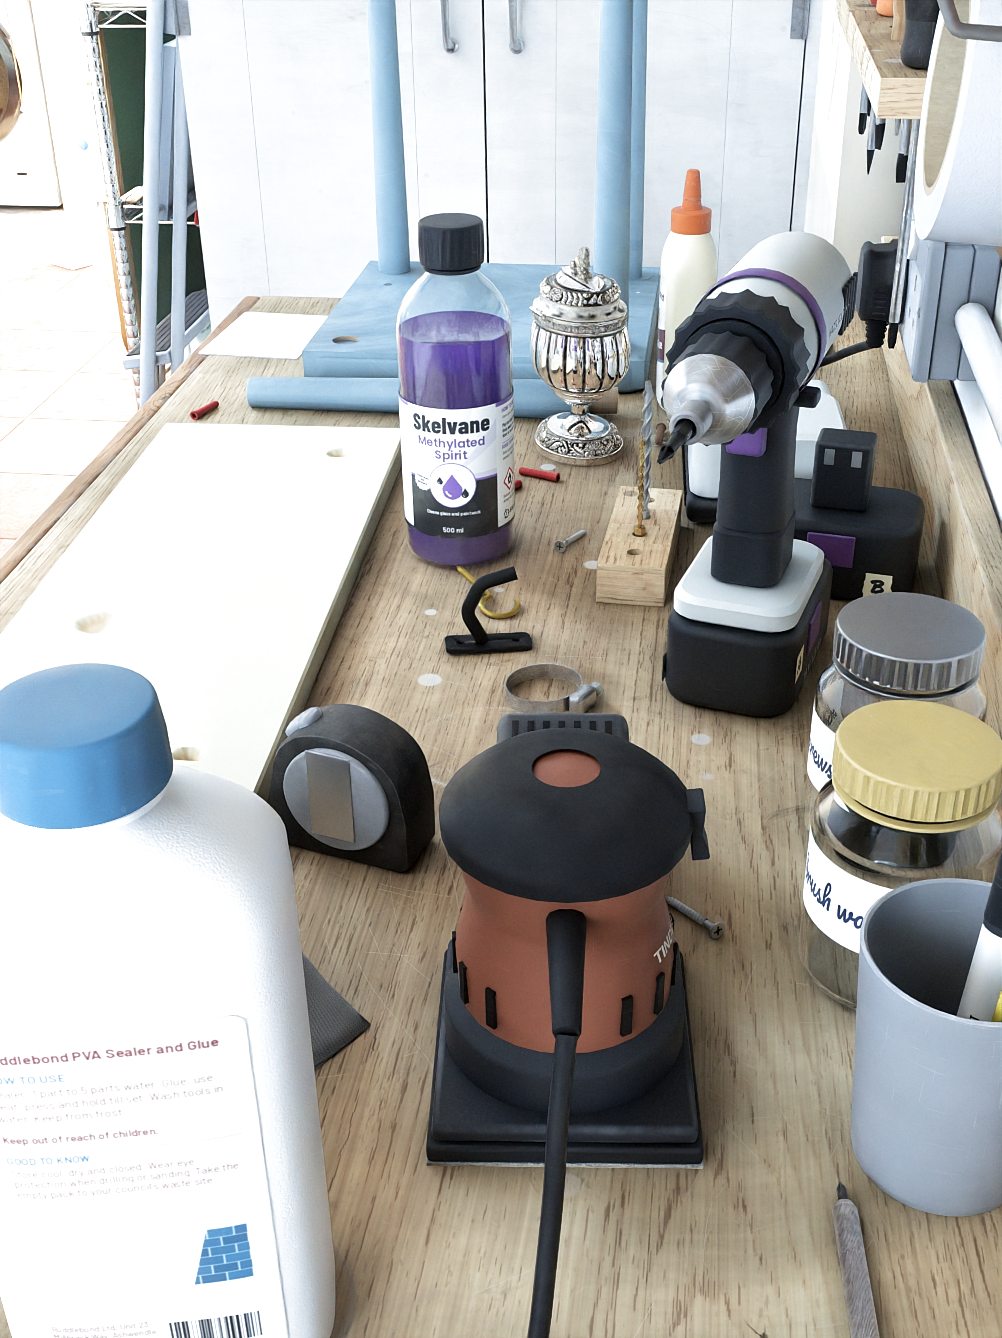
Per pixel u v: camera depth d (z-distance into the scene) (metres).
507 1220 0.532
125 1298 0.445
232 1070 0.406
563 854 0.502
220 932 0.385
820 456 0.905
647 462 0.950
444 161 2.220
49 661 0.837
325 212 2.280
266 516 0.997
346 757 0.675
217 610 0.886
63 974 0.382
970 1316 0.497
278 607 0.888
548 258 2.272
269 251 2.322
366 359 1.248
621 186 1.171
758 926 0.666
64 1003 0.387
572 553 0.985
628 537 0.945
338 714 0.693
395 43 1.345
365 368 1.251
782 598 0.791
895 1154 0.526
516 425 1.179
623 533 0.950
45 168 5.330
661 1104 0.555
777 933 0.662
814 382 1.097
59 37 4.611
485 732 0.803
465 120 2.186
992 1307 0.500
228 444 1.105
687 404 0.636
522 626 0.902
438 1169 0.552
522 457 1.124
